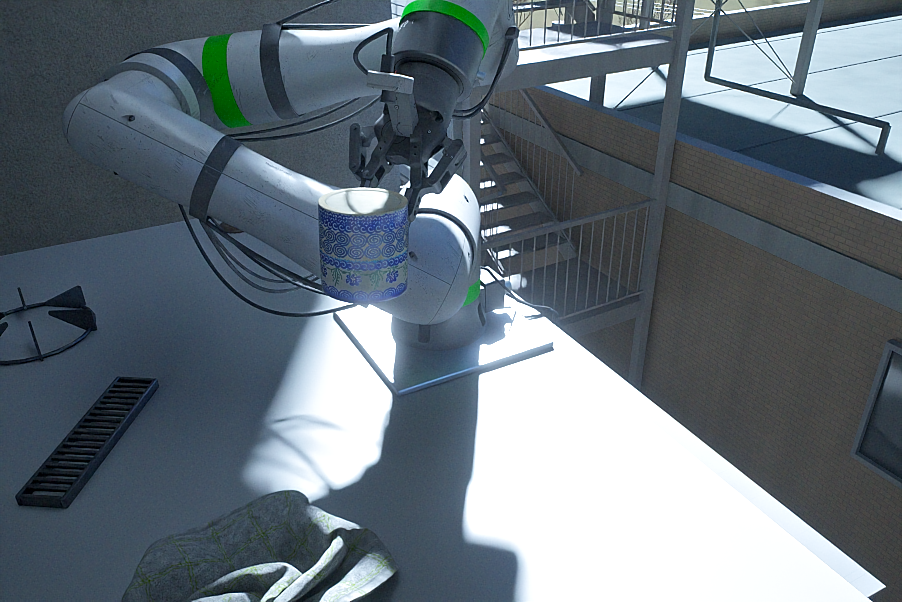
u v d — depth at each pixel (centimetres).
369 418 103.9
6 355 118.9
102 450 96.9
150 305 131.9
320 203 73.9
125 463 96.8
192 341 121.6
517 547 83.9
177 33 197.2
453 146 80.3
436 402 106.8
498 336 119.7
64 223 203.5
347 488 92.2
